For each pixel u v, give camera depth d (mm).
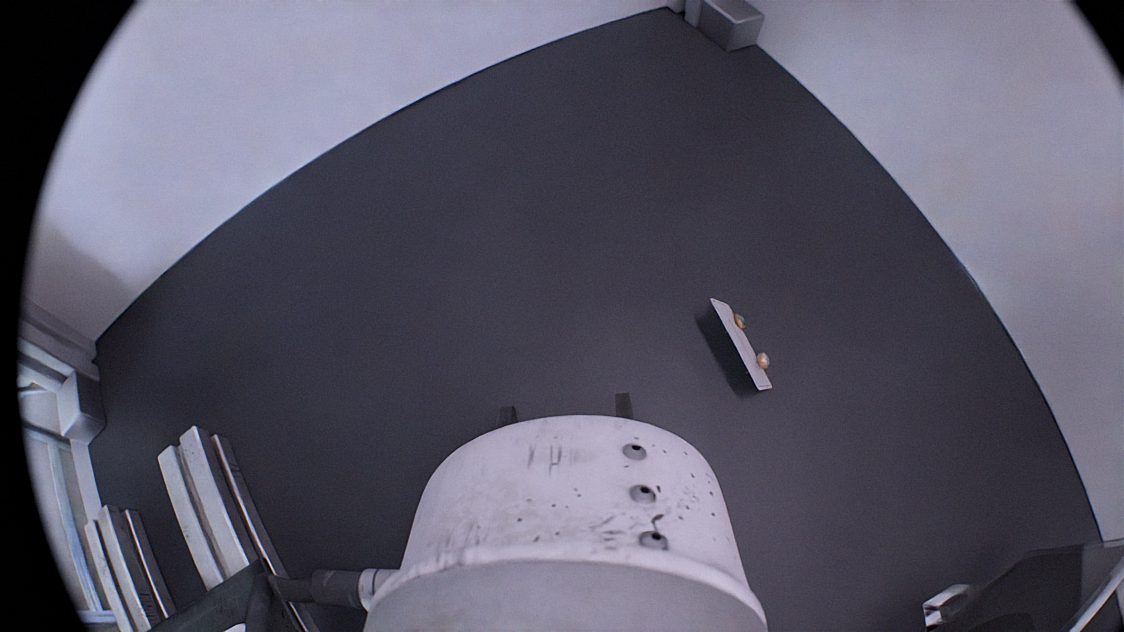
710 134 358
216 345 289
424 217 324
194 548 211
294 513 262
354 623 246
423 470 276
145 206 245
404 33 293
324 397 285
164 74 185
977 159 278
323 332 297
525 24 349
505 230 324
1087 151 189
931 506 284
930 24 243
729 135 359
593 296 313
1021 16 177
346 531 262
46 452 976
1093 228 211
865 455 292
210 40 193
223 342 290
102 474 250
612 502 98
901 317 323
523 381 295
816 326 316
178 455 232
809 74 373
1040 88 198
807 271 328
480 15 317
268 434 275
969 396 308
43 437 774
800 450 291
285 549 255
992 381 313
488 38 342
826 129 370
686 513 101
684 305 315
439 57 332
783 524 278
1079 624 135
